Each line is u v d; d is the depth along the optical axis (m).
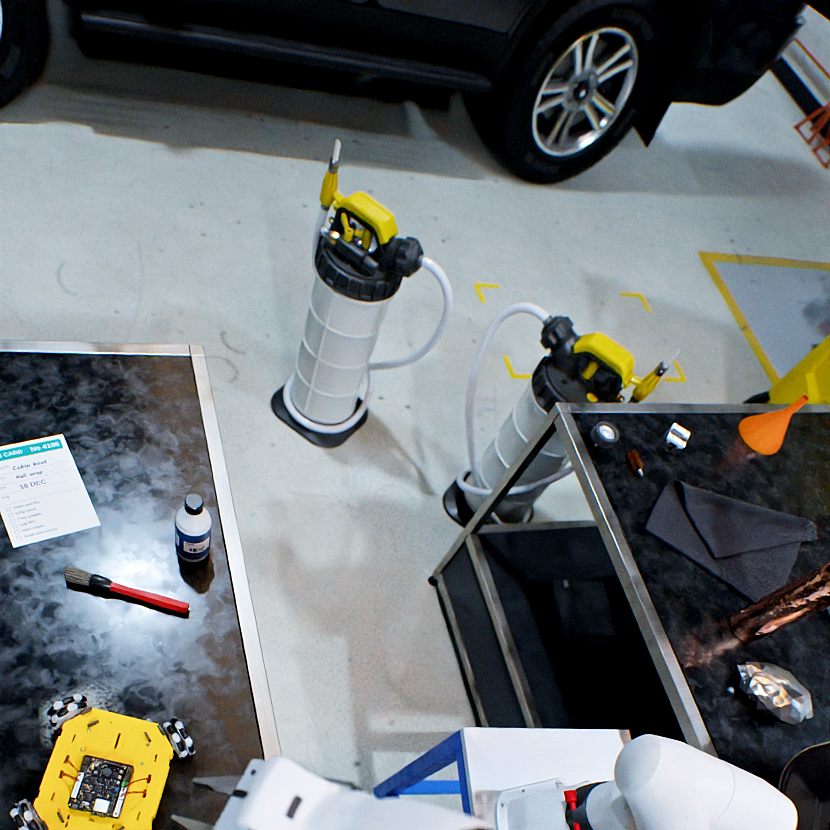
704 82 2.959
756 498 1.454
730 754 1.165
